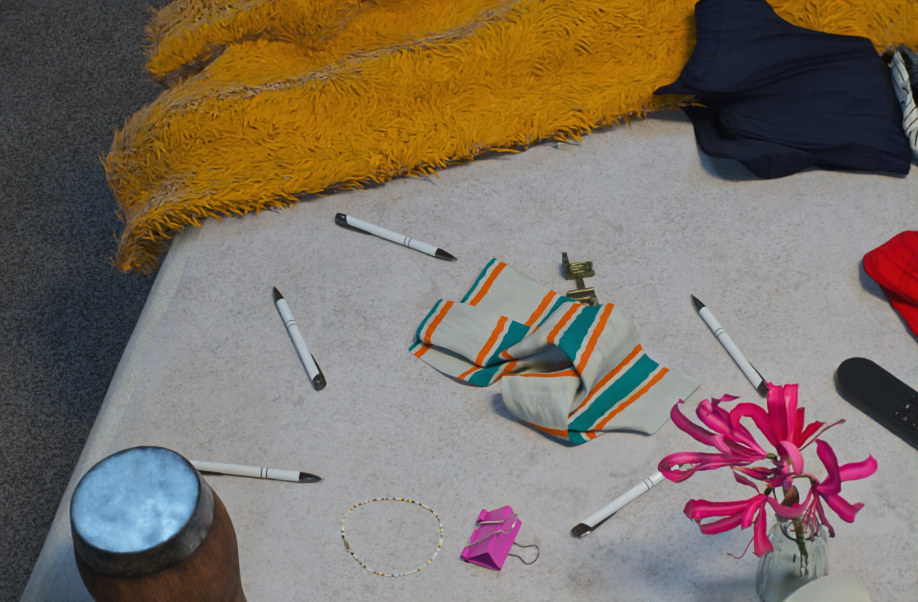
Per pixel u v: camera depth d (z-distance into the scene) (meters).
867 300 1.765
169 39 2.008
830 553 1.584
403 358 1.756
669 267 1.808
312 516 1.645
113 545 1.422
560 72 1.924
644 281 1.798
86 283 2.635
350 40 1.999
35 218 2.727
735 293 1.781
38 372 2.533
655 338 1.752
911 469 1.635
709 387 1.710
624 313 1.718
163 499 1.448
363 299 1.806
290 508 1.652
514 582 1.587
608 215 1.857
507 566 1.599
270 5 1.946
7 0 3.069
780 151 1.834
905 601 1.547
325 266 1.837
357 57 1.970
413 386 1.733
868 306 1.760
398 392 1.730
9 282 2.646
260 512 1.651
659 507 1.628
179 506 1.441
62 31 3.003
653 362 1.732
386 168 1.877
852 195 1.855
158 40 2.026
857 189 1.860
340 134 1.899
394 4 2.010
